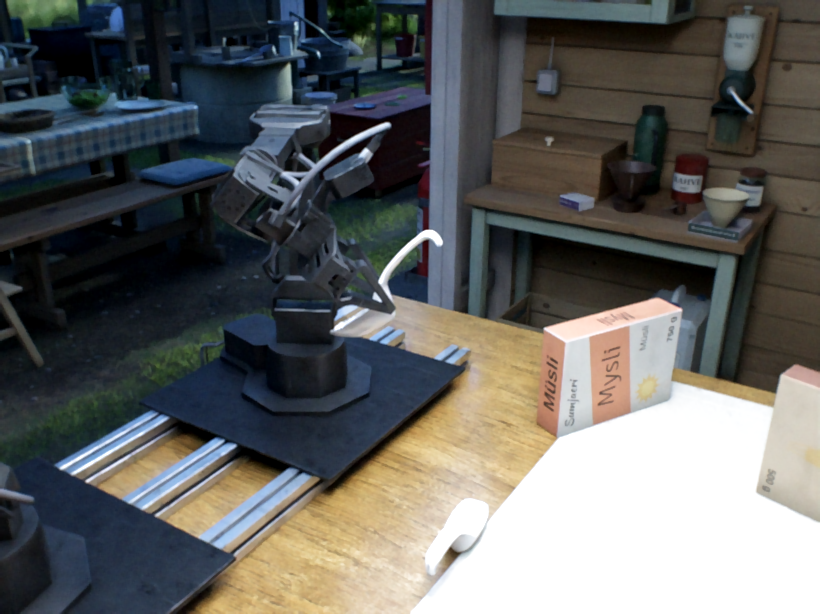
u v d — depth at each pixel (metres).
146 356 3.274
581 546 1.052
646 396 1.354
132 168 5.971
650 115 2.471
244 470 1.201
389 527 1.086
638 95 2.584
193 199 4.183
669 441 1.275
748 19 2.233
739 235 2.152
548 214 2.409
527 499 1.140
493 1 2.676
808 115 2.346
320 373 1.269
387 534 1.073
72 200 3.676
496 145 2.586
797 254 2.495
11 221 3.397
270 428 1.219
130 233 4.453
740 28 2.252
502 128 2.876
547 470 1.203
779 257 2.525
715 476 1.192
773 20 2.293
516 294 3.018
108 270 4.123
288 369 1.265
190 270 4.130
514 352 1.551
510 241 3.017
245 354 1.380
